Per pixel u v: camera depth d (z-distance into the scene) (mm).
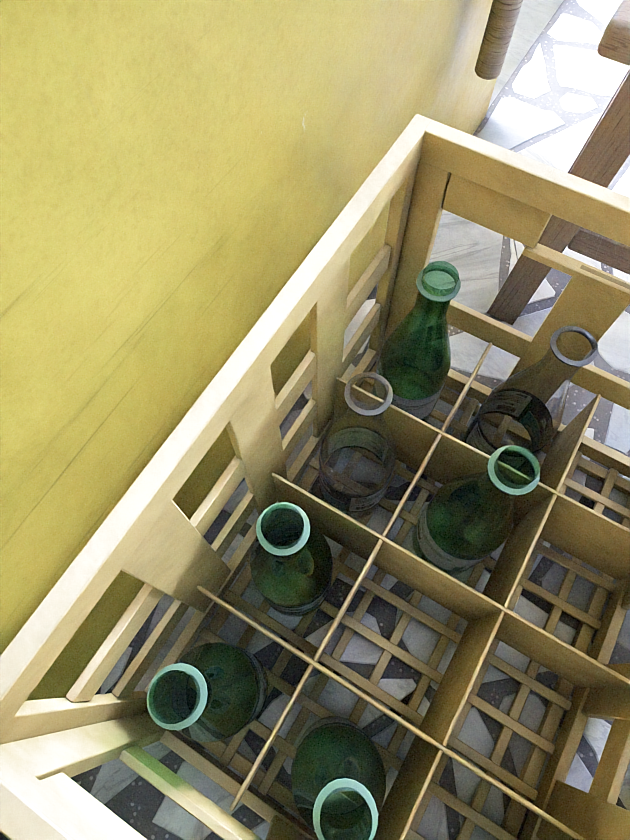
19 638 223
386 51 374
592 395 567
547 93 752
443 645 460
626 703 372
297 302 289
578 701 433
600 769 362
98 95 191
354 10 312
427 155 352
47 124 179
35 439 249
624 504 520
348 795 416
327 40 302
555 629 476
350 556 502
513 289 562
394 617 482
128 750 337
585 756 439
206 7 215
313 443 517
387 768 425
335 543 507
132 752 338
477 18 510
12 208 183
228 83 247
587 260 636
